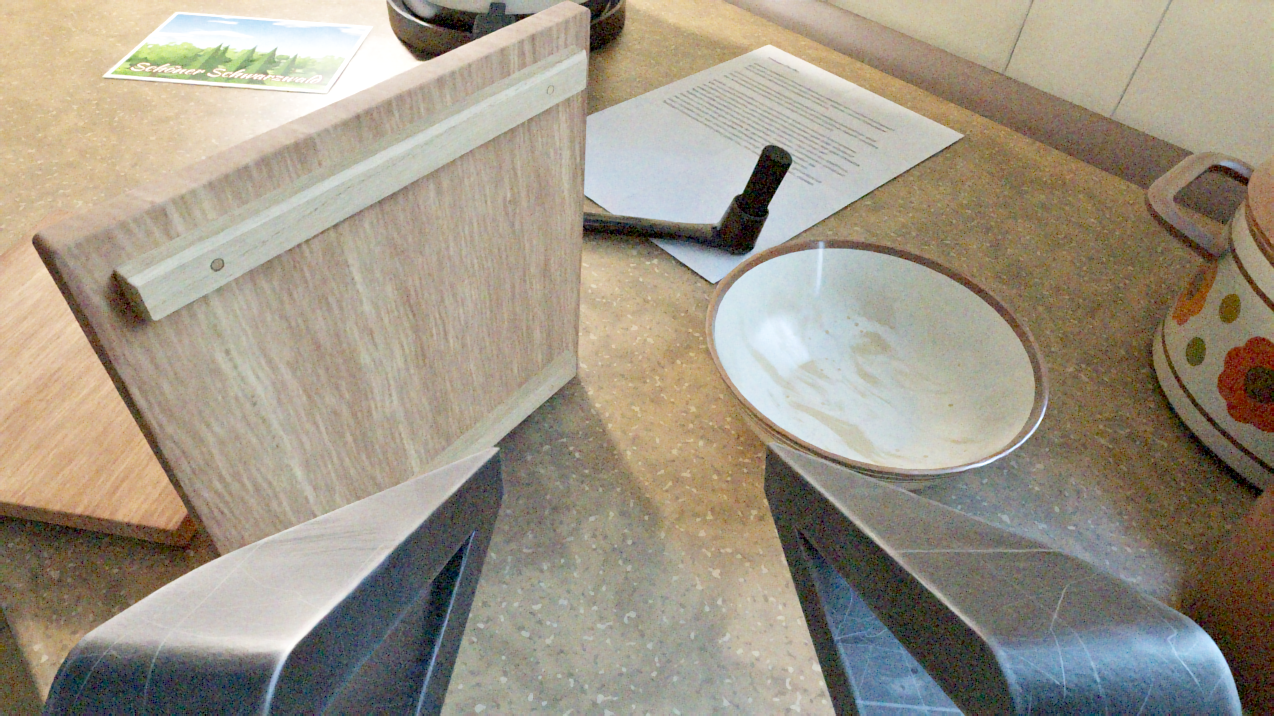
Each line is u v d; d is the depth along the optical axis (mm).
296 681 72
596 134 506
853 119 534
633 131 510
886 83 576
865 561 98
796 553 128
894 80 580
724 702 261
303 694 74
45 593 276
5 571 281
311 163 189
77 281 158
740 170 484
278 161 182
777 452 136
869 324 369
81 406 315
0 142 471
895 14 588
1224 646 267
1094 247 447
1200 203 475
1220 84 460
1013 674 68
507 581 287
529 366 322
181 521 281
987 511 318
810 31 622
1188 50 464
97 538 292
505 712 255
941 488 325
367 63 561
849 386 352
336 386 235
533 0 549
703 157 492
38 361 331
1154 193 355
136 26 586
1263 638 252
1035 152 517
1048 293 416
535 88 232
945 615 78
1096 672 68
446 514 114
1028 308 407
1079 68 512
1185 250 449
